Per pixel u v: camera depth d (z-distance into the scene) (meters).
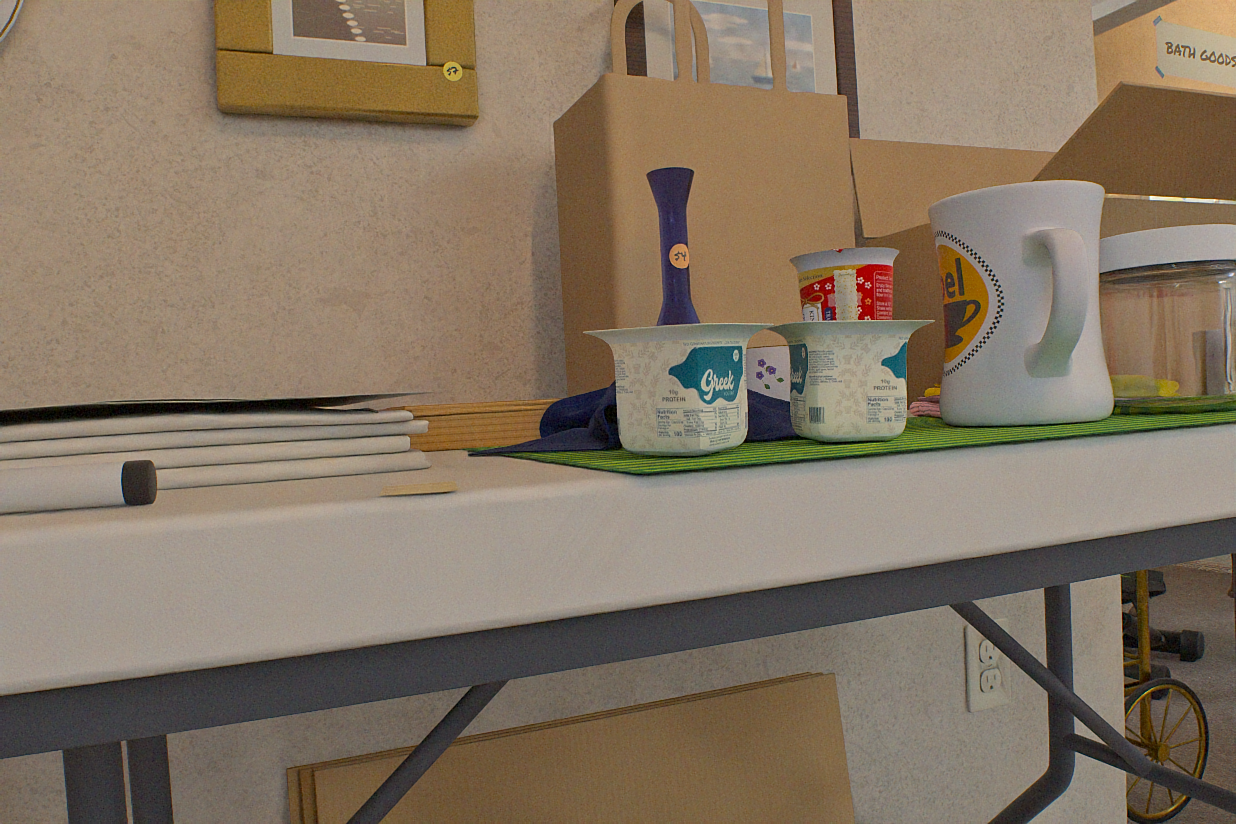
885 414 0.387
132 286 0.811
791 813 1.017
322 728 0.870
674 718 0.986
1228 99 0.704
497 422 0.579
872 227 0.979
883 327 0.380
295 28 0.839
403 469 0.389
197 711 0.281
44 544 0.240
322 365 0.872
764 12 1.035
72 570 0.242
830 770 1.043
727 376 0.363
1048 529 0.373
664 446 0.359
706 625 0.347
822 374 0.384
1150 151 0.744
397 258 0.899
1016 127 1.201
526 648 0.321
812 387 0.388
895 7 1.128
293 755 0.860
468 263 0.926
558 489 0.295
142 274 0.814
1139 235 0.489
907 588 0.383
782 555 0.325
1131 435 0.394
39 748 0.265
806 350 0.392
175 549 0.252
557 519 0.294
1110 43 4.043
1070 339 0.427
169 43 0.822
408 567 0.276
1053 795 0.924
